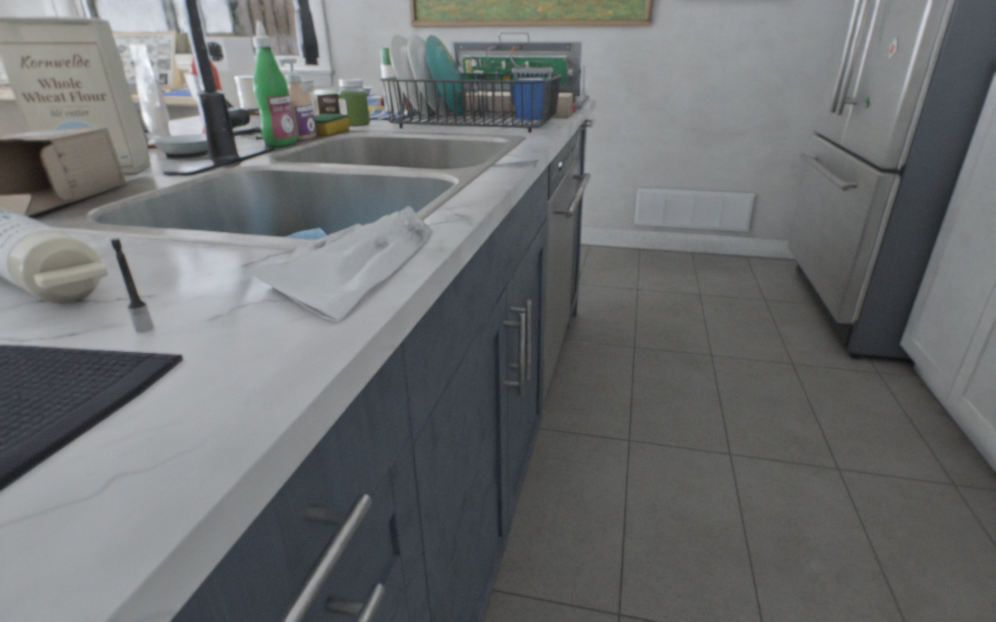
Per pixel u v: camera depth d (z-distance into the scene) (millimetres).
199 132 1389
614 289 2822
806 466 1653
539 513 1489
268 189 1031
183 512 273
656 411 1897
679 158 3120
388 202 997
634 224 3326
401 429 579
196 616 308
